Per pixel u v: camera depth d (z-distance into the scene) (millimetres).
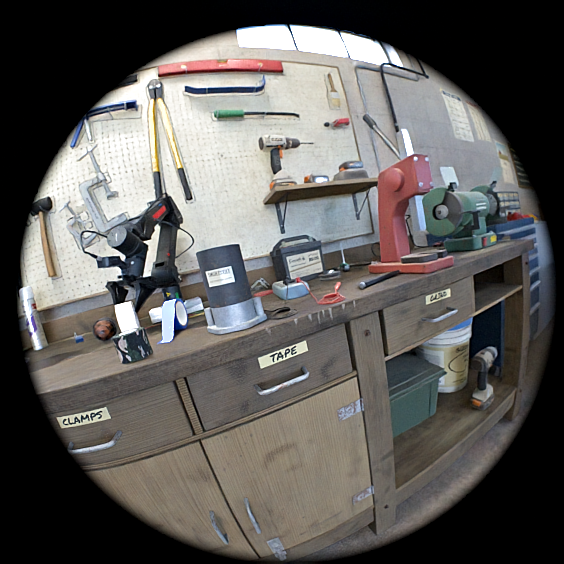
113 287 617
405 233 720
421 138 1461
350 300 506
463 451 812
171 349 429
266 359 481
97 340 672
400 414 881
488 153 1767
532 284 1281
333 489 581
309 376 519
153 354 420
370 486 629
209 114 988
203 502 461
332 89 1150
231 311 449
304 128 1148
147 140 913
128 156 895
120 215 876
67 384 340
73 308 894
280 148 1006
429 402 927
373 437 606
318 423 542
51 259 797
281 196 1026
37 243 795
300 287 655
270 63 1027
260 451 497
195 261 1032
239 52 1017
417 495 802
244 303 460
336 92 1158
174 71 884
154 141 898
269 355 482
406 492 709
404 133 590
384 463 635
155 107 905
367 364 573
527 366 1302
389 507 675
